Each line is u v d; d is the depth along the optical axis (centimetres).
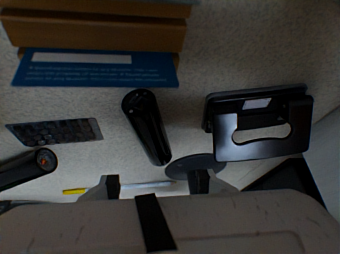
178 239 12.8
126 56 14.7
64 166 33.8
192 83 22.3
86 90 21.4
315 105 28.2
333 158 29.3
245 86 23.6
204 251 12.2
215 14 16.6
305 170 42.2
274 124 28.6
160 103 24.3
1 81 19.3
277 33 18.6
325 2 16.8
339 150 28.6
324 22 18.2
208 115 25.7
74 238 12.8
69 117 24.4
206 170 20.8
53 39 13.6
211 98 23.8
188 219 14.0
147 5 12.6
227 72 21.6
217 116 23.0
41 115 23.6
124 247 12.5
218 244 12.6
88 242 12.5
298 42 19.6
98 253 12.2
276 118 27.4
